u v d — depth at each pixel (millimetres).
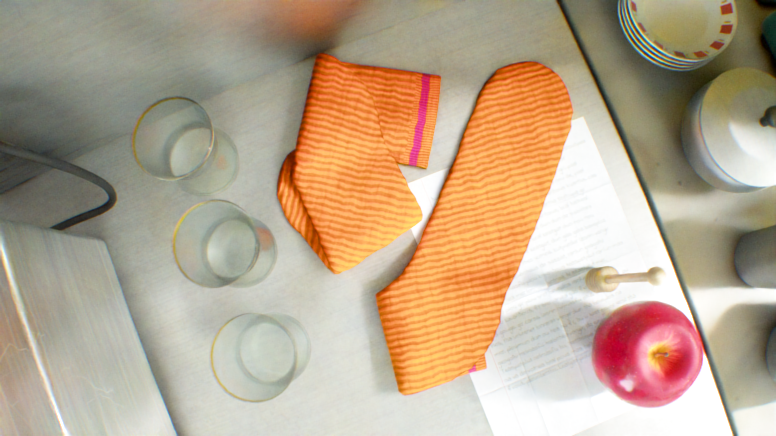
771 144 397
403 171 445
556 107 442
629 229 444
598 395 439
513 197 438
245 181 443
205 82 416
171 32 333
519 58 449
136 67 354
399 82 442
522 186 438
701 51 438
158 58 355
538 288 442
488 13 450
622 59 470
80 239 385
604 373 386
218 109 445
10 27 259
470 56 448
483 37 449
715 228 466
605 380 389
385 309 425
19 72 299
